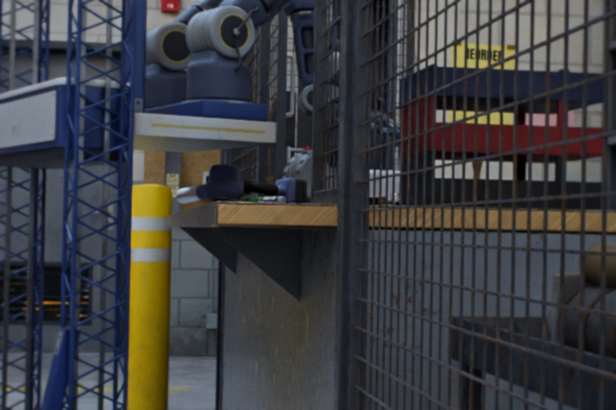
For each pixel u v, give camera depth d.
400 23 5.218
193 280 8.886
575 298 1.804
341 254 2.201
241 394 4.030
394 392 2.261
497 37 5.307
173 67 2.901
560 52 5.346
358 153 2.173
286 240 2.737
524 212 2.302
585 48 1.112
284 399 2.959
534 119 5.321
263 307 3.450
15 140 2.683
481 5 5.297
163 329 4.870
